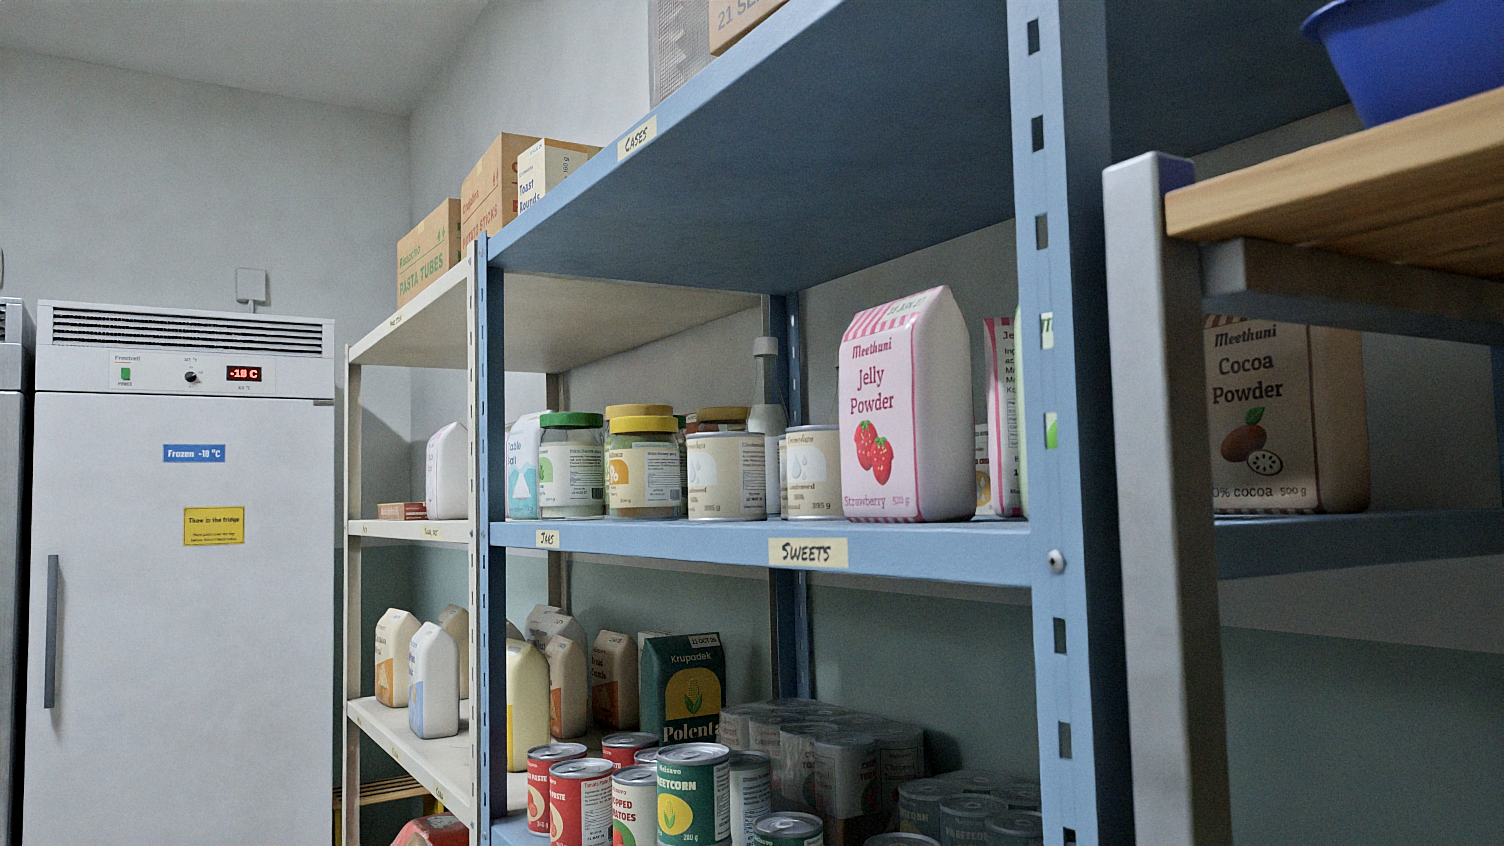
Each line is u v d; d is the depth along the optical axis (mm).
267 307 3667
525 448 1505
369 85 3675
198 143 3593
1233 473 741
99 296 3409
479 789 1338
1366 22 436
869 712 1440
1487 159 358
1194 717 442
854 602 1473
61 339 2748
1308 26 456
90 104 3437
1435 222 441
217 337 2878
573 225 1177
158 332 2811
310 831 2900
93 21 3164
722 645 1802
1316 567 588
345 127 3850
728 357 1799
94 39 3282
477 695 1345
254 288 3604
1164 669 448
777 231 1225
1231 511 745
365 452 3801
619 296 1583
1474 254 505
